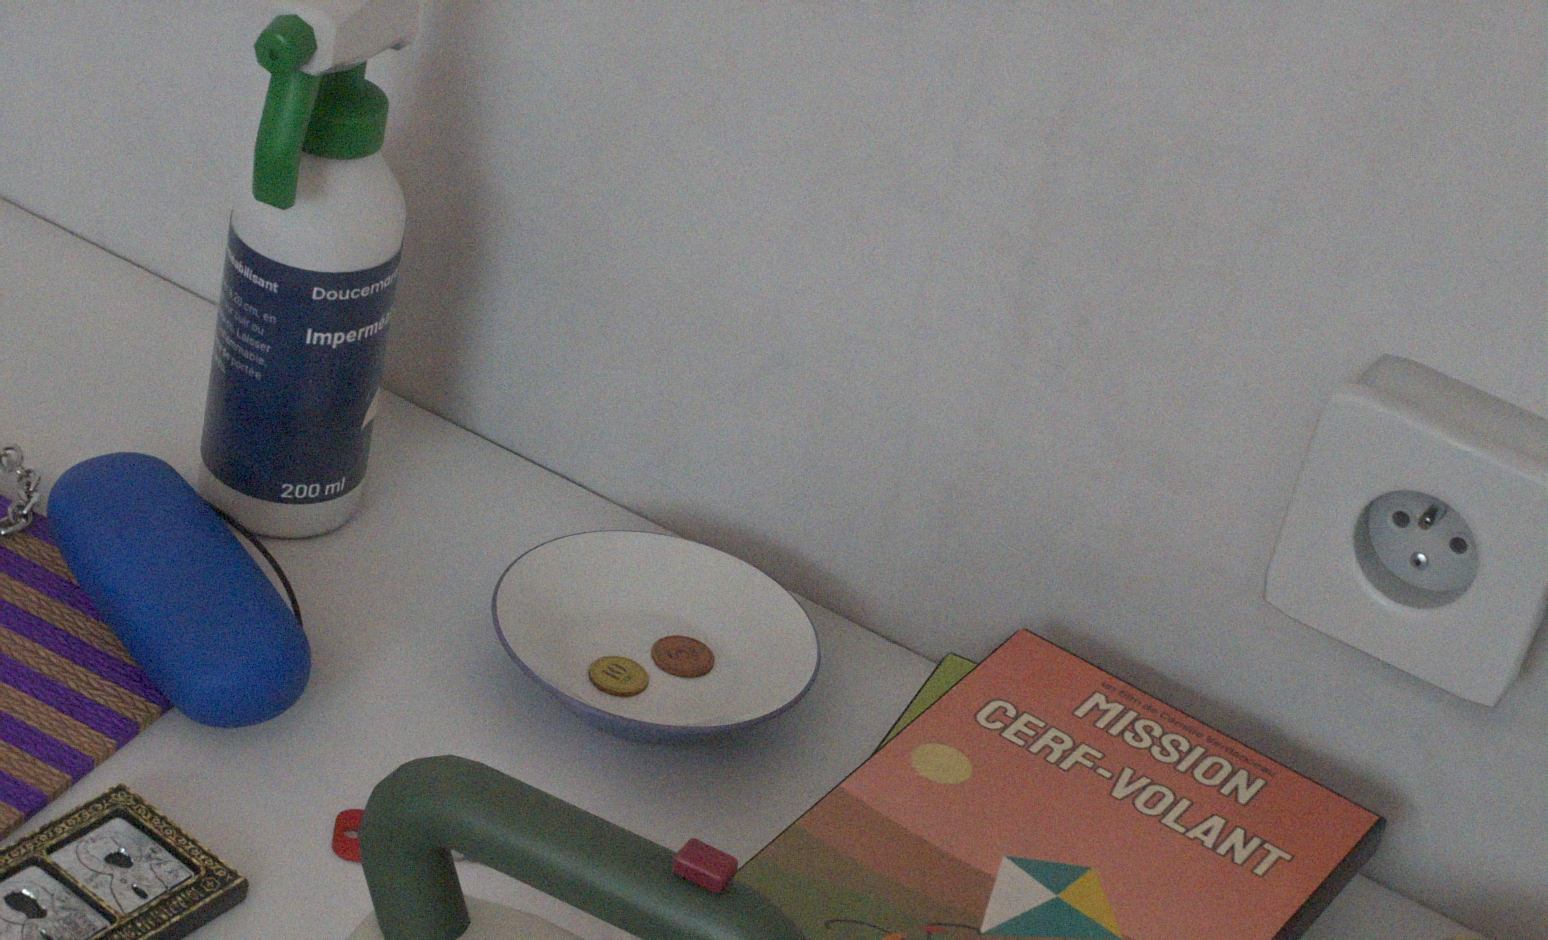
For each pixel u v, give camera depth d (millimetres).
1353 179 1050
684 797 1110
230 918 1021
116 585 1095
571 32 1170
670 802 1107
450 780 862
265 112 1078
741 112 1149
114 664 1102
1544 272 1032
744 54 1140
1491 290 1042
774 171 1153
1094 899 1030
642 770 1117
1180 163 1077
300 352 1138
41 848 1013
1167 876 1046
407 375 1268
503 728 1121
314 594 1160
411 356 1264
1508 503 1023
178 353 1265
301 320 1131
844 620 1208
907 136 1122
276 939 1018
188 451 1215
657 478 1230
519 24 1179
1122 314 1109
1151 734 1104
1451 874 1133
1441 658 1055
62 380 1235
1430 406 1043
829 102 1131
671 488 1229
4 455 1175
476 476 1237
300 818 1065
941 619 1194
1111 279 1106
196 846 1032
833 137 1136
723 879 837
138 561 1098
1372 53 1030
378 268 1132
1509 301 1041
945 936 1002
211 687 1065
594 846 849
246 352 1143
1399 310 1060
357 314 1137
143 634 1082
